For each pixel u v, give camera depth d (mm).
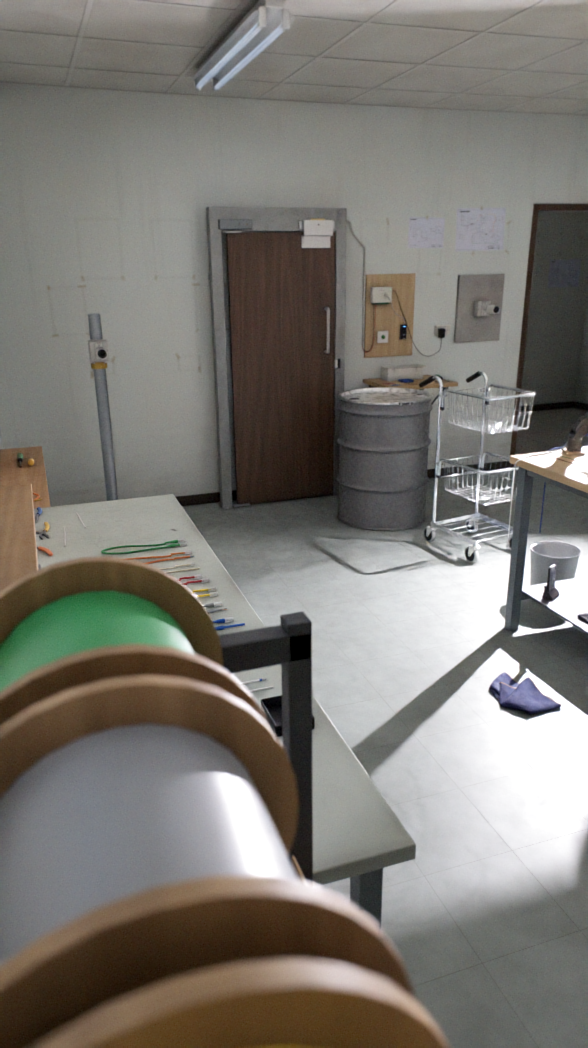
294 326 5266
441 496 5738
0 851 441
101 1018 279
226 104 4845
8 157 4546
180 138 4818
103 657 532
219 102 4828
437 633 3610
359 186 5286
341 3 3151
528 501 3415
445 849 2286
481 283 5796
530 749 2746
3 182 4577
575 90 4847
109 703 492
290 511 5436
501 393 6201
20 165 4578
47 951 313
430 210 5511
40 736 484
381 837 1160
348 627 3681
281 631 869
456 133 5397
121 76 4294
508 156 5579
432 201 5495
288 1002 298
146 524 2584
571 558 3772
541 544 3993
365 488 4947
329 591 4091
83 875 385
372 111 5158
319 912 353
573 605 3428
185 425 5409
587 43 3816
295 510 5457
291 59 3977
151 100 4700
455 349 5934
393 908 2082
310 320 5290
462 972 1897
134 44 3688
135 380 5194
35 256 4755
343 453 5038
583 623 3257
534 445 7290
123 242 4896
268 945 349
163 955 330
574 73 4410
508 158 5584
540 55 4007
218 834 417
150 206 4883
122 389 5184
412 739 2809
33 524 1361
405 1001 329
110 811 424
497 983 1869
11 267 4731
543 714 2957
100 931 315
